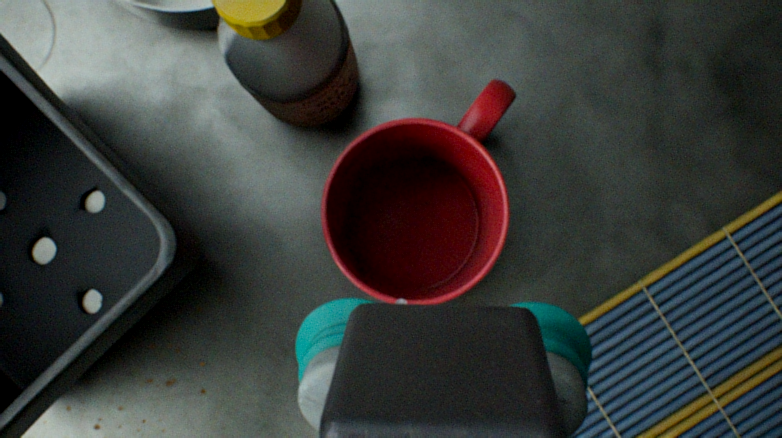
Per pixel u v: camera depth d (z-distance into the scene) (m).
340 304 0.189
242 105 0.402
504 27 0.404
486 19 0.404
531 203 0.399
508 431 0.088
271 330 0.395
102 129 0.401
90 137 0.243
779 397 0.393
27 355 0.391
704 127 0.401
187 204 0.399
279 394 0.393
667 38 0.403
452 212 0.395
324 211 0.301
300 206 0.399
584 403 0.168
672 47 0.403
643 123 0.401
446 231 0.394
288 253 0.397
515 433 0.087
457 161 0.360
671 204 0.398
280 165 0.400
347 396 0.094
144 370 0.394
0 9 0.405
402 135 0.329
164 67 0.403
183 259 0.248
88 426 0.393
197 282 0.397
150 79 0.403
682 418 0.390
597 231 0.398
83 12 0.405
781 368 0.391
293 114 0.353
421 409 0.091
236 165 0.400
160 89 0.402
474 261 0.353
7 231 0.395
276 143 0.401
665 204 0.398
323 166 0.400
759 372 0.392
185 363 0.394
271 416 0.393
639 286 0.393
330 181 0.302
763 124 0.401
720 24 0.404
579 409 0.168
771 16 0.404
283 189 0.399
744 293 0.393
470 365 0.101
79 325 0.391
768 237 0.397
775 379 0.390
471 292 0.396
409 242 0.394
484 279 0.396
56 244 0.394
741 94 0.402
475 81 0.402
